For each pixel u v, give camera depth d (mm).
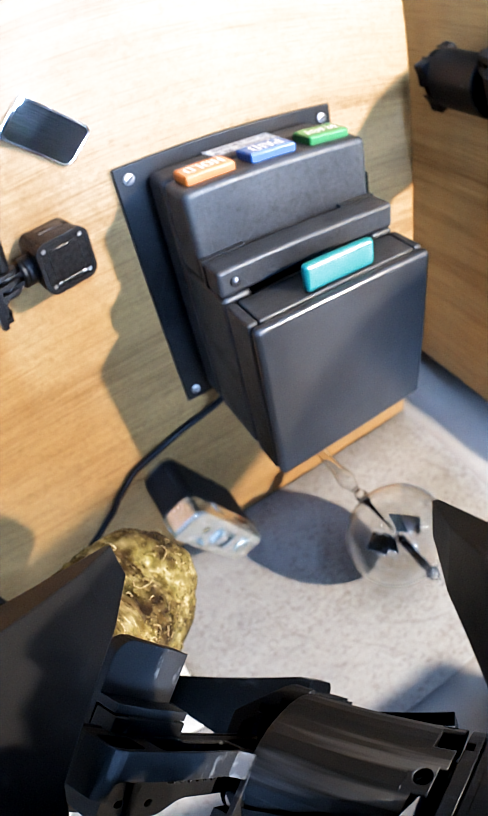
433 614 448
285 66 286
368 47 303
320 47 287
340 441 599
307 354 281
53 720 72
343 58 301
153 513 490
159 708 113
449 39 354
